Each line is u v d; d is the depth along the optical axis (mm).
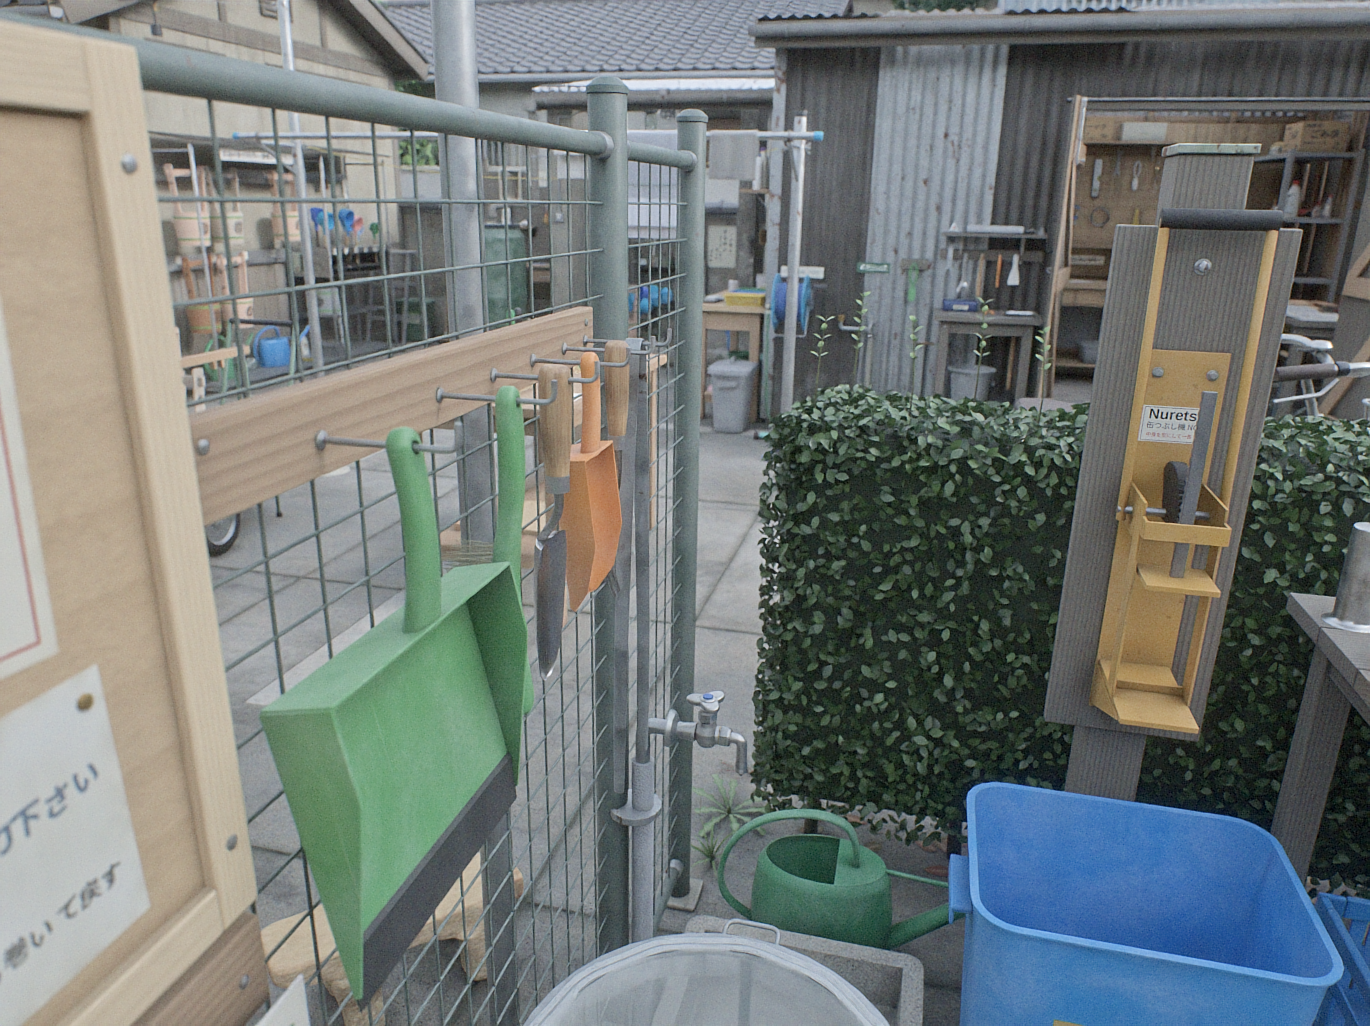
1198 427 1171
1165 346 1283
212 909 527
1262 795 1783
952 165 5497
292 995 567
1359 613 1390
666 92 7000
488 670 791
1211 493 1274
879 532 1818
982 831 1501
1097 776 1510
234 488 551
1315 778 1520
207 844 521
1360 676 1263
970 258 5599
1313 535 1582
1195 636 1281
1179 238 1241
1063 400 7224
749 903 1973
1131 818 1449
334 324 7894
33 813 418
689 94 6973
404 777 669
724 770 2422
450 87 1078
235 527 3884
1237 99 5036
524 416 2970
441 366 774
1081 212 7877
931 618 1805
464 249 1133
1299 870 1571
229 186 7165
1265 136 7425
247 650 3028
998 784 1492
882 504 1765
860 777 1938
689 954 1049
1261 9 4715
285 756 553
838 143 5618
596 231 1178
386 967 630
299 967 1536
